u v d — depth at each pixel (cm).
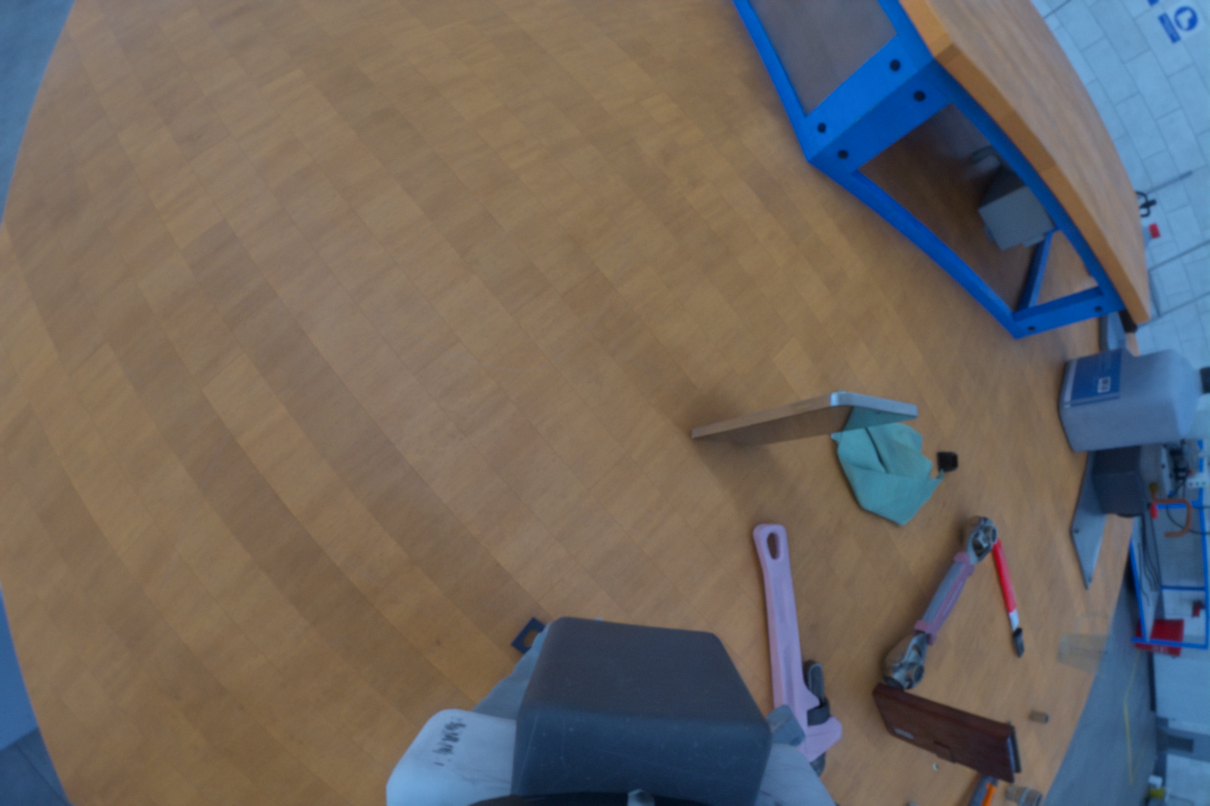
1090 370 63.3
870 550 44.0
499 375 33.8
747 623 38.1
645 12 44.3
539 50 38.7
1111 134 175.1
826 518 42.3
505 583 32.1
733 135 45.2
